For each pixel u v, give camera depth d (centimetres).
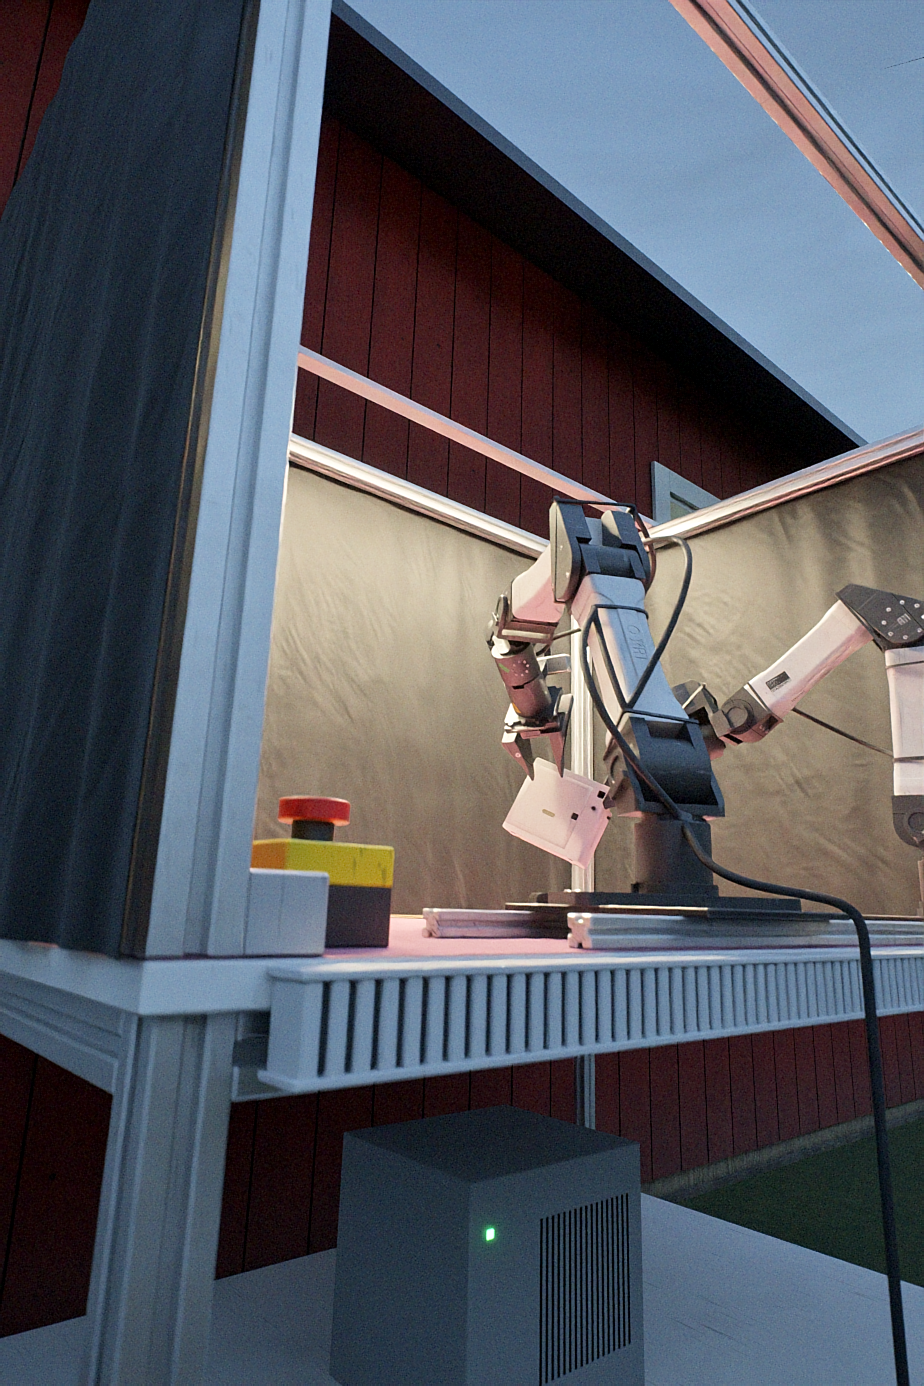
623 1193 110.5
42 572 55.7
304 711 168.6
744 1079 283.6
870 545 171.1
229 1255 161.8
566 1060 230.1
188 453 39.8
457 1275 94.2
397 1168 105.2
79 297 62.7
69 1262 144.0
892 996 64.3
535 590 105.0
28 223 97.4
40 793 44.3
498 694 205.0
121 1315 30.3
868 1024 55.6
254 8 45.2
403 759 183.4
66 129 85.7
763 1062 292.8
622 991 44.6
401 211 245.0
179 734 34.4
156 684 36.9
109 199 62.4
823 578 177.7
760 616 187.5
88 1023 38.4
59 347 63.9
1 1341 113.7
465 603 203.5
